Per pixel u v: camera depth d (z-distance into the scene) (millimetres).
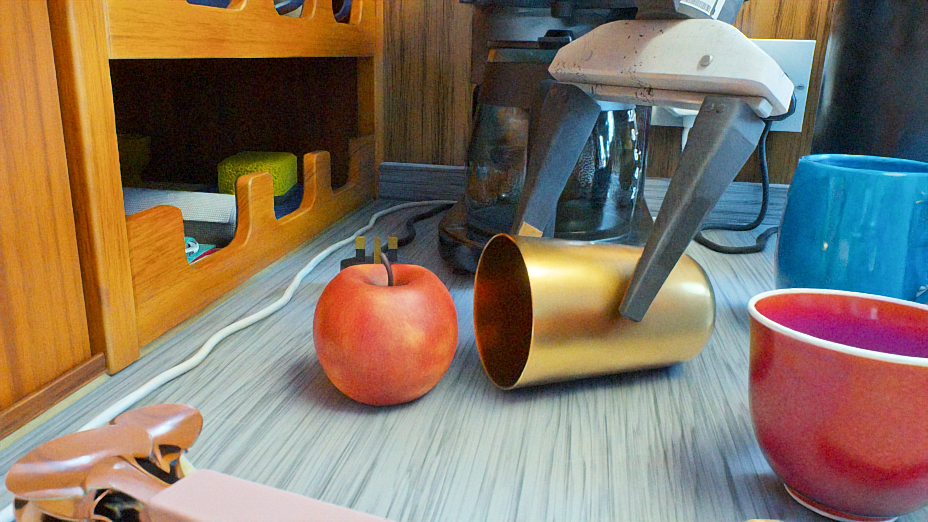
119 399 339
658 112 719
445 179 784
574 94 394
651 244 328
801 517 267
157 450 171
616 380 375
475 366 386
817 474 250
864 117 526
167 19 381
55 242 322
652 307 348
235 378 364
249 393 349
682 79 339
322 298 341
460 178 781
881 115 516
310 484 278
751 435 324
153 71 805
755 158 741
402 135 799
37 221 310
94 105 329
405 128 797
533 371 333
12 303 300
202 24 416
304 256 578
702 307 361
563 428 325
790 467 259
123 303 361
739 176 749
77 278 338
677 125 719
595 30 391
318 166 614
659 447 312
